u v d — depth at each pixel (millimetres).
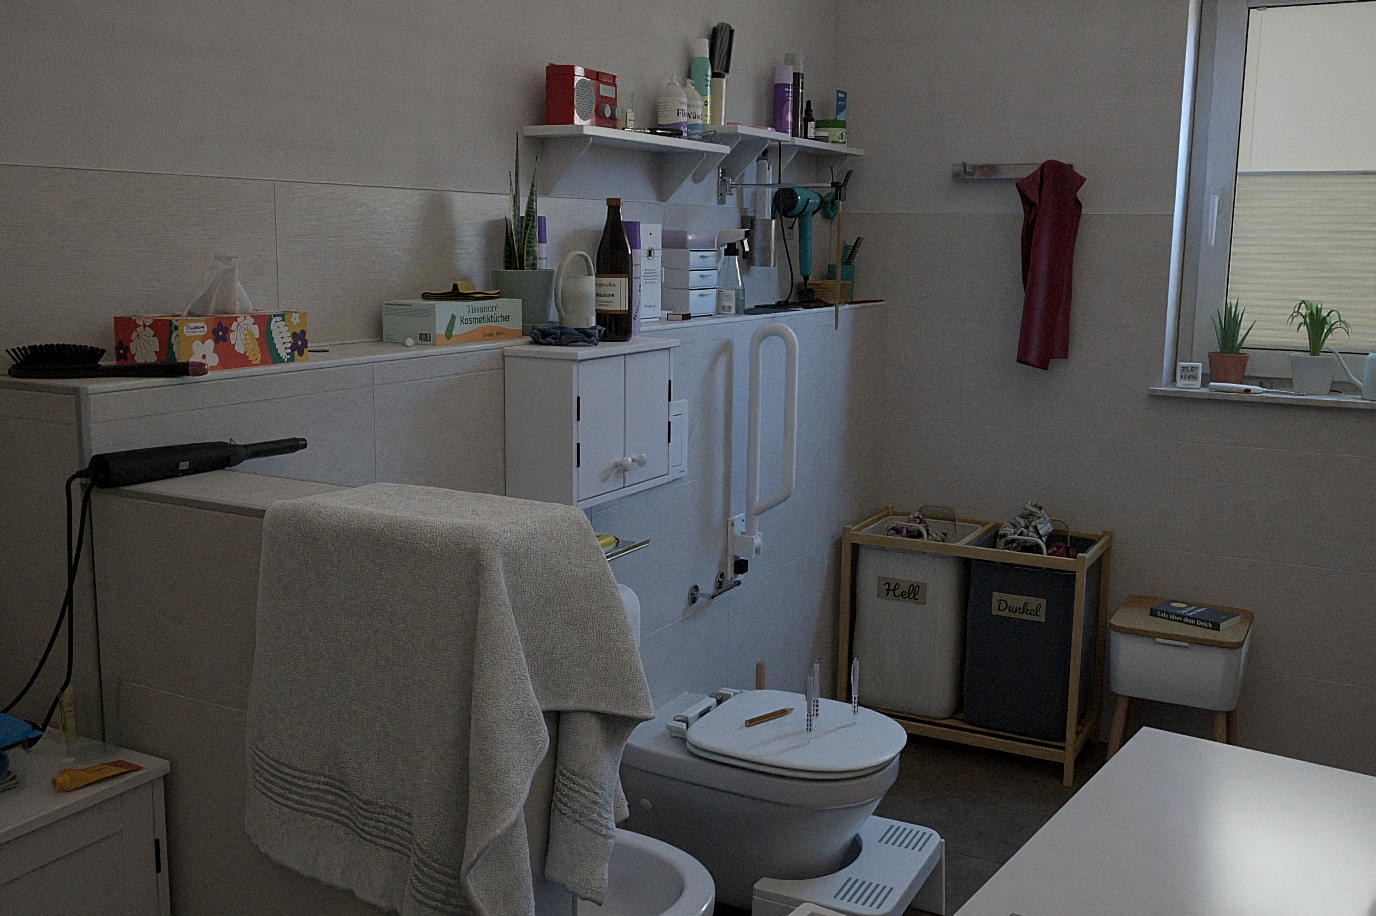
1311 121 3495
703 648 2989
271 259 1988
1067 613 3405
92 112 1709
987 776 3486
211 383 1674
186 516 1458
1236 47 3522
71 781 1418
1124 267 3540
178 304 1844
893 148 3807
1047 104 3587
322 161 2077
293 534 1370
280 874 1464
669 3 2987
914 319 3836
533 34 2541
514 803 1212
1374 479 3324
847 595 3653
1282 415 3405
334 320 2118
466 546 1262
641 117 2922
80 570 1549
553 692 1354
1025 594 3444
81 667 1573
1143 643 3306
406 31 2223
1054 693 3441
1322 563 3407
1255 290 3594
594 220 2771
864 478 3826
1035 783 3445
